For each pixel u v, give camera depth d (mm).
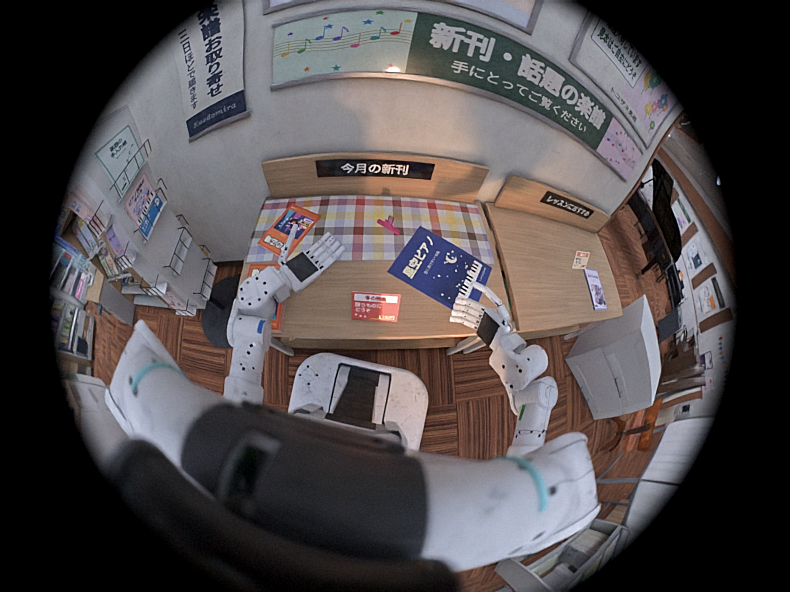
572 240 965
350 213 840
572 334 1292
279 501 50
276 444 86
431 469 94
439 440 1086
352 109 554
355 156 708
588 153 565
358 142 684
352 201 865
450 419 1139
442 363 1261
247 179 745
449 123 611
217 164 616
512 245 874
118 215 160
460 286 765
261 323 456
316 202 849
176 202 694
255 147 612
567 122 463
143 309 1063
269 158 679
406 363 1242
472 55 327
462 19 164
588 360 1112
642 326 641
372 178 811
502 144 666
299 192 836
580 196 831
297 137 623
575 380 1274
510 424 1140
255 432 86
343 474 74
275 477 60
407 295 738
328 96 492
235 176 710
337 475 73
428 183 843
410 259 782
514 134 611
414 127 634
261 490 51
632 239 2339
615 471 757
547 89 359
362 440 119
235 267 1341
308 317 676
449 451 1062
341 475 73
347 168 751
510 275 814
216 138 498
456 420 1139
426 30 249
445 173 792
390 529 50
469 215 904
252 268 677
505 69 347
